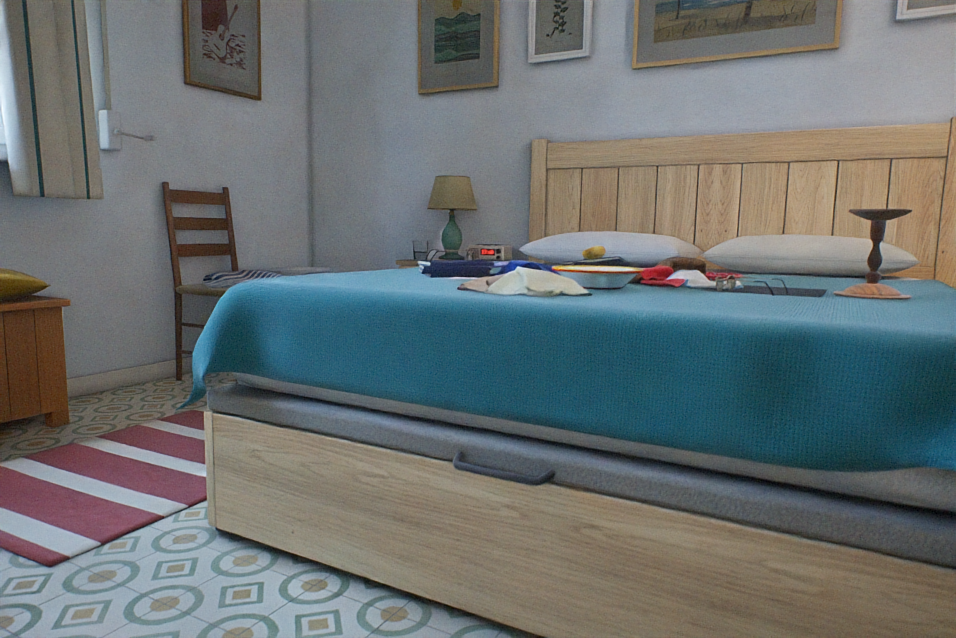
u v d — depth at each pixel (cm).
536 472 115.2
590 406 111.2
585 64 307.9
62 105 254.6
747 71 275.3
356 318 133.6
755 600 99.2
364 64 367.9
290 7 371.6
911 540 88.9
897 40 249.4
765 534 97.5
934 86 245.5
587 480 110.8
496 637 120.9
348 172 381.5
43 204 266.8
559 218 317.2
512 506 117.9
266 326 147.0
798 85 266.8
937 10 239.8
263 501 149.1
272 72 364.1
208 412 155.1
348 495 136.5
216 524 158.3
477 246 324.7
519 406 117.6
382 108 365.3
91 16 277.1
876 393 89.4
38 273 267.2
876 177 253.3
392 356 130.6
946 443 85.6
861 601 92.3
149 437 229.5
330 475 138.4
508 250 322.6
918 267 249.7
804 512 95.0
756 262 233.1
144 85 300.0
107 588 134.9
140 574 140.5
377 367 132.6
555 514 113.9
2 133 250.9
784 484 102.3
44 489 183.4
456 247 332.8
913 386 87.3
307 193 395.0
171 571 142.0
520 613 119.5
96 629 121.2
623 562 108.8
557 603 115.6
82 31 261.6
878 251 148.2
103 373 293.2
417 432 127.0
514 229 334.6
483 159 338.7
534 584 117.4
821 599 94.8
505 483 118.1
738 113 278.7
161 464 204.1
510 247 324.3
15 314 225.4
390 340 130.2
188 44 314.1
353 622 124.8
